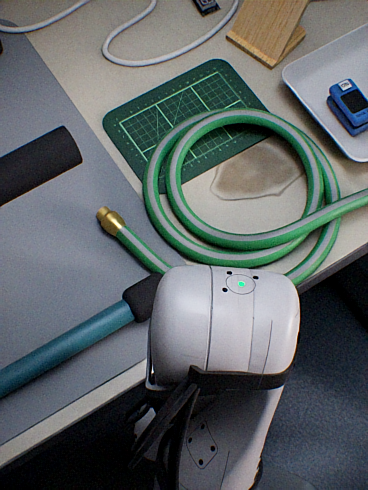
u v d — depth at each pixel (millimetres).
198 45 1073
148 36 1079
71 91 1041
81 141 1006
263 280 632
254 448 695
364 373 1657
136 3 1103
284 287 629
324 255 929
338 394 1638
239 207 971
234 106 1028
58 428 859
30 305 914
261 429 678
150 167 969
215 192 979
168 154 998
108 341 897
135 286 888
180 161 973
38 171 662
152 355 644
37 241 948
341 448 1592
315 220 923
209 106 1028
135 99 1032
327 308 1716
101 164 992
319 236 955
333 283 1717
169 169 968
